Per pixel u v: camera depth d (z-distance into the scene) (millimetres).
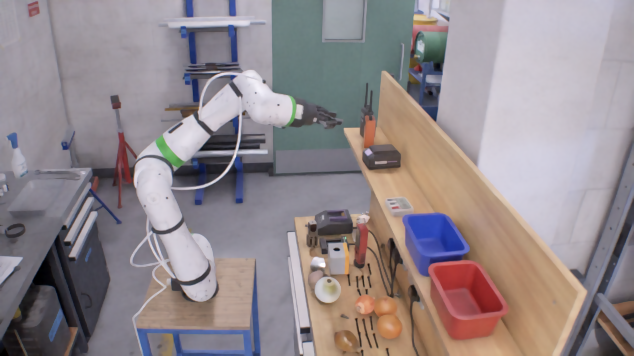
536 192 1212
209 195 4040
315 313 1580
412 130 1513
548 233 1286
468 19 1148
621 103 1222
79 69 3782
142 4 3616
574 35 1018
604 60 1154
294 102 1524
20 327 1902
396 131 1687
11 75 2931
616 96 1209
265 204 3933
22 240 1940
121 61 3804
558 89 1078
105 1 3562
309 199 4022
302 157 4325
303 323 1611
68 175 2489
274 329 2695
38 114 3366
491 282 952
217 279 1971
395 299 1647
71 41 3666
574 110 1110
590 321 1559
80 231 2467
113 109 3984
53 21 3568
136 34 3719
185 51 3840
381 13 3804
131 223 3620
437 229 1201
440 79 5772
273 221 3709
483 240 1046
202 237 1823
